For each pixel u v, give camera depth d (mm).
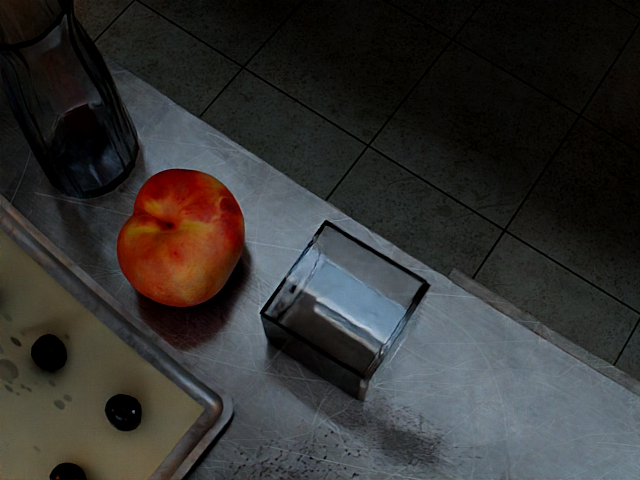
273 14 1783
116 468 549
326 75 1739
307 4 1805
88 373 574
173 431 568
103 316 594
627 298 1631
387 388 608
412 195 1658
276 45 1753
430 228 1635
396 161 1682
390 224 1627
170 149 660
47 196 628
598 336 1591
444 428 601
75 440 552
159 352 586
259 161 666
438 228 1637
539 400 619
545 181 1709
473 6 1860
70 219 623
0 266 595
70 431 554
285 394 595
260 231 643
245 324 612
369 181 1657
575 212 1690
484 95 1771
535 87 1796
